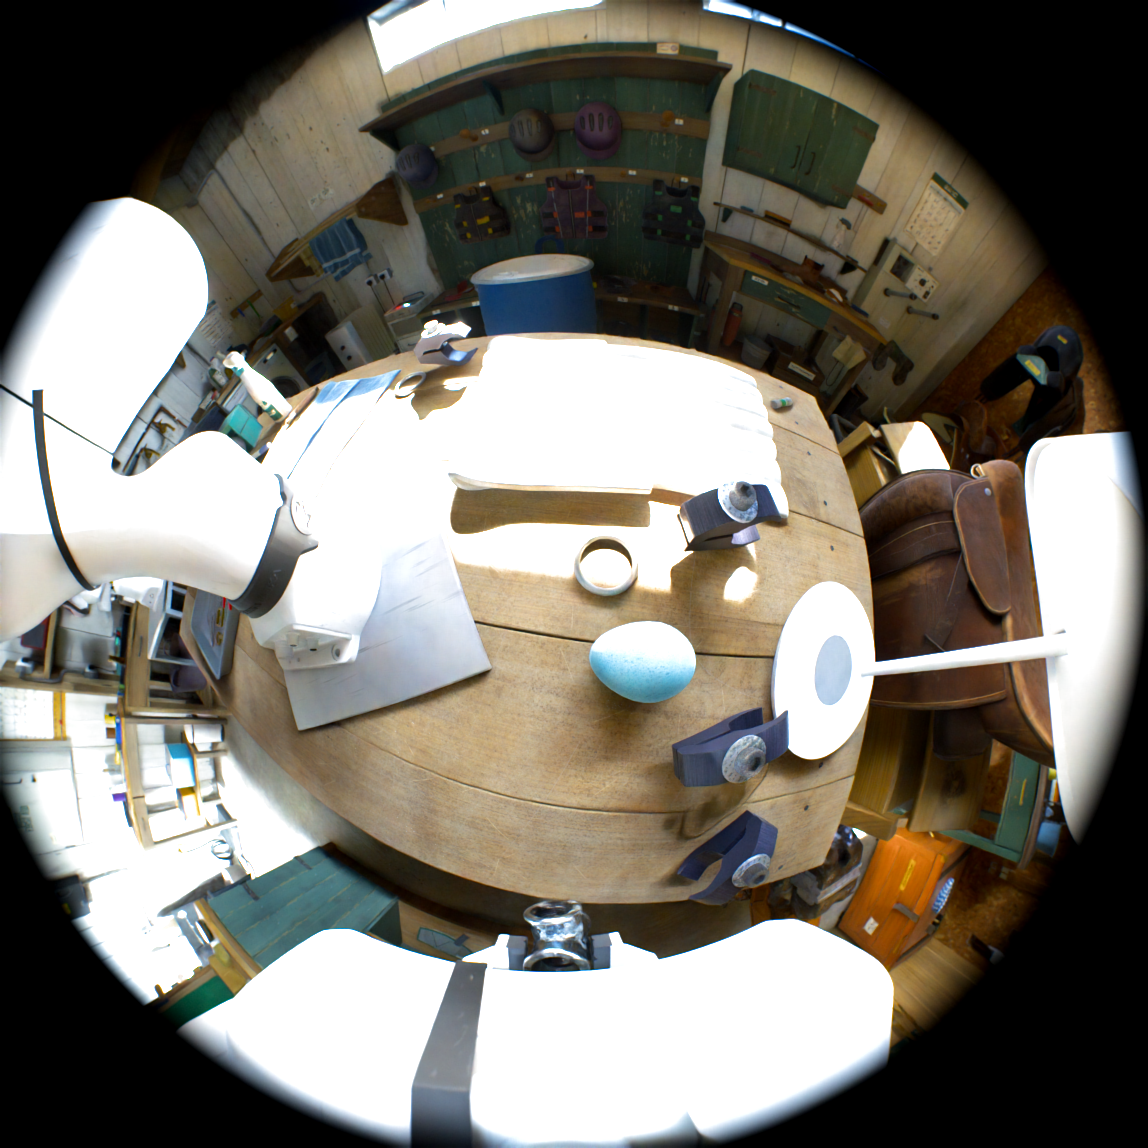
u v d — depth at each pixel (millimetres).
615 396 297
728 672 229
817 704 189
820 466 280
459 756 229
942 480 132
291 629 189
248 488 115
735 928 458
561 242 864
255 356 786
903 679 180
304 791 874
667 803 199
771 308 920
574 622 257
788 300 585
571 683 242
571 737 229
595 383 311
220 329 568
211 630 295
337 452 351
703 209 494
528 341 341
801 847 142
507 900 696
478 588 273
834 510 260
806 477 277
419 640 254
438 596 264
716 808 190
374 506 302
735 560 258
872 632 209
